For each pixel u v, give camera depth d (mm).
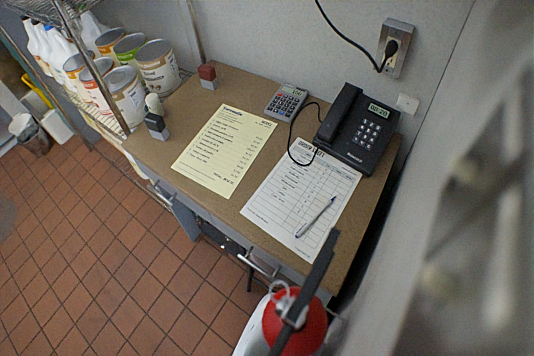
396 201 612
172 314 1261
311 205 665
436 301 128
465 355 78
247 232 644
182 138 835
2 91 1919
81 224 1592
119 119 840
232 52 1010
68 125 1890
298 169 728
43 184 1818
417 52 604
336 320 767
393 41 575
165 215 1575
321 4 675
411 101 682
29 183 1841
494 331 70
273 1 754
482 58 244
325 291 610
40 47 1185
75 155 1947
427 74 623
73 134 2092
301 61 850
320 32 736
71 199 1711
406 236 309
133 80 916
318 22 718
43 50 1170
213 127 846
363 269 700
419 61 615
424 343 113
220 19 925
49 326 1251
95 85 969
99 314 1276
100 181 1771
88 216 1621
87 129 1888
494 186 110
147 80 1038
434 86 631
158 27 1172
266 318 420
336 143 729
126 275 1388
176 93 967
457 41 526
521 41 153
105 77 945
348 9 640
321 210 646
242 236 708
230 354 1147
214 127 845
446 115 350
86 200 1693
